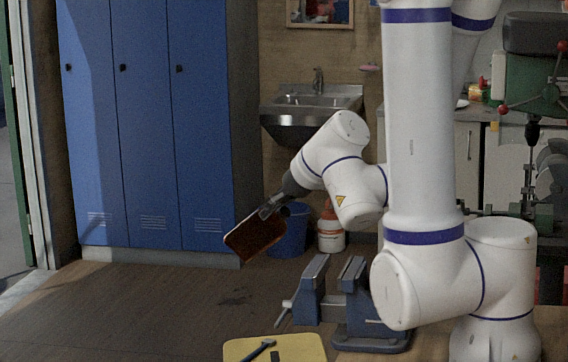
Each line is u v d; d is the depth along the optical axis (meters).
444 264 1.698
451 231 1.694
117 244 4.500
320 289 1.952
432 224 1.670
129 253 4.539
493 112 4.218
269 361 2.324
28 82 4.074
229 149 4.331
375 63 4.695
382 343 1.924
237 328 3.928
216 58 4.183
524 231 1.830
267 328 3.949
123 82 4.219
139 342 3.731
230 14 4.185
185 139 4.315
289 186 2.059
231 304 4.163
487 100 4.485
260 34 4.649
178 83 4.222
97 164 4.357
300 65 4.705
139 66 4.194
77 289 4.201
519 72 2.361
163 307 4.080
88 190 4.403
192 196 4.412
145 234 4.480
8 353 3.532
